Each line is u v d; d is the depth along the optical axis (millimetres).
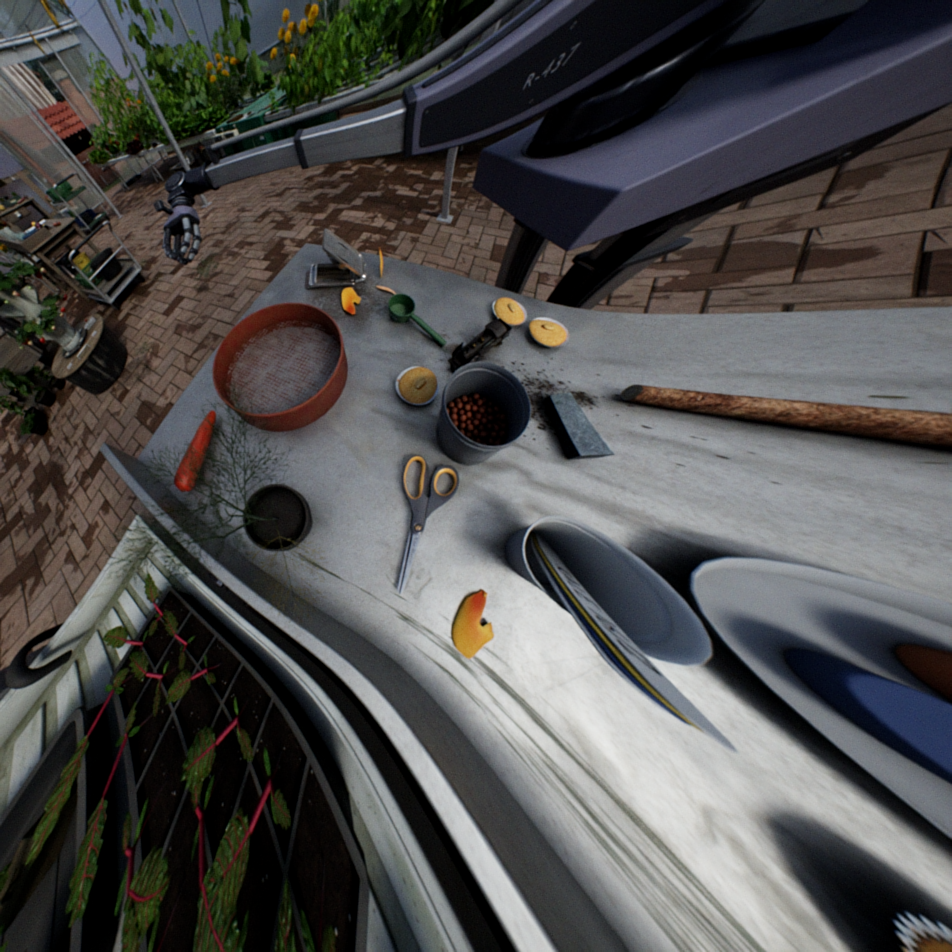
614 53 403
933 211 1163
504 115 433
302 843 317
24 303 1422
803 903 229
